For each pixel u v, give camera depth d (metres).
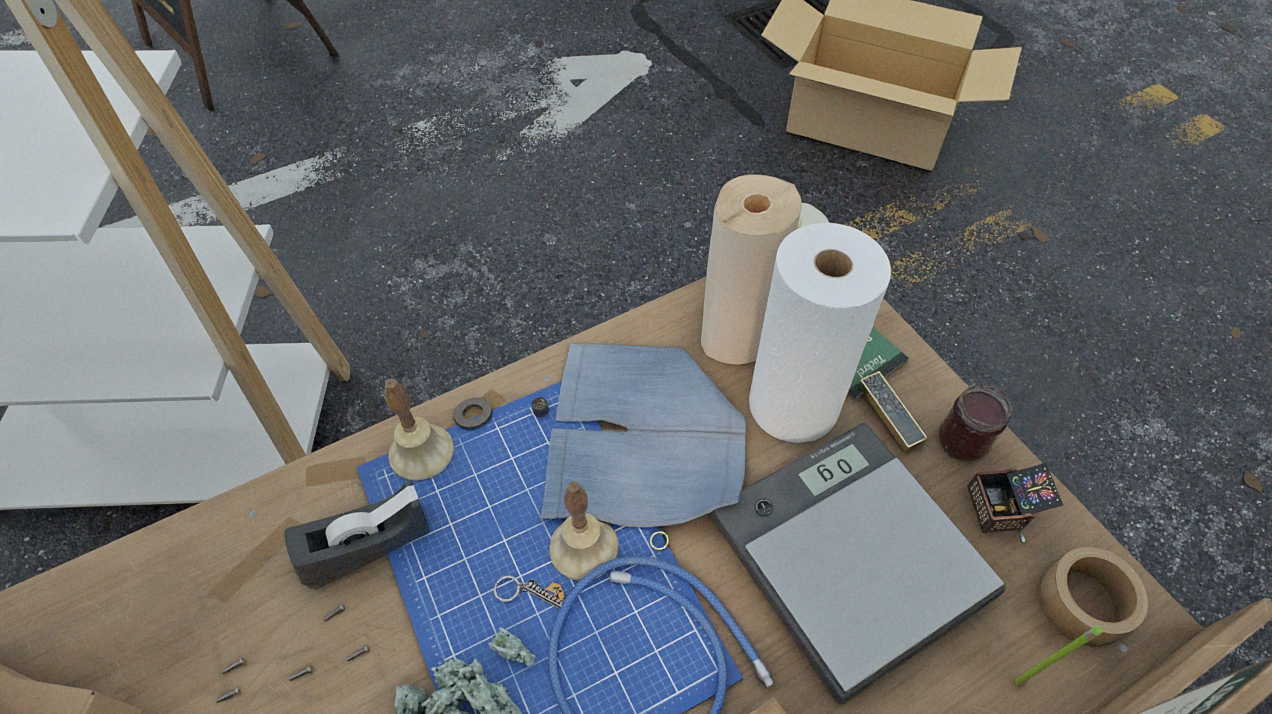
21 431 1.873
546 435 1.035
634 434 1.036
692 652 0.879
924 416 1.066
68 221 1.118
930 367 1.113
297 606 0.905
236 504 0.976
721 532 0.953
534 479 0.998
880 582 0.889
